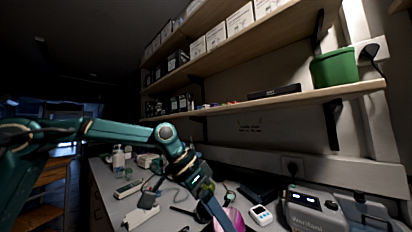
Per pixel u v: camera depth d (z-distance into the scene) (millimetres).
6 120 141
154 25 1422
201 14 719
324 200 346
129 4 1154
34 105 5971
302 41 554
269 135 630
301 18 424
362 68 399
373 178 363
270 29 469
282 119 594
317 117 506
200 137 977
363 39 400
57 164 1007
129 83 3264
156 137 206
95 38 1559
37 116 6017
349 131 443
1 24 1247
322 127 494
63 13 1190
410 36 365
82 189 2109
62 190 2231
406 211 334
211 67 767
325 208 316
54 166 996
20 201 161
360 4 408
